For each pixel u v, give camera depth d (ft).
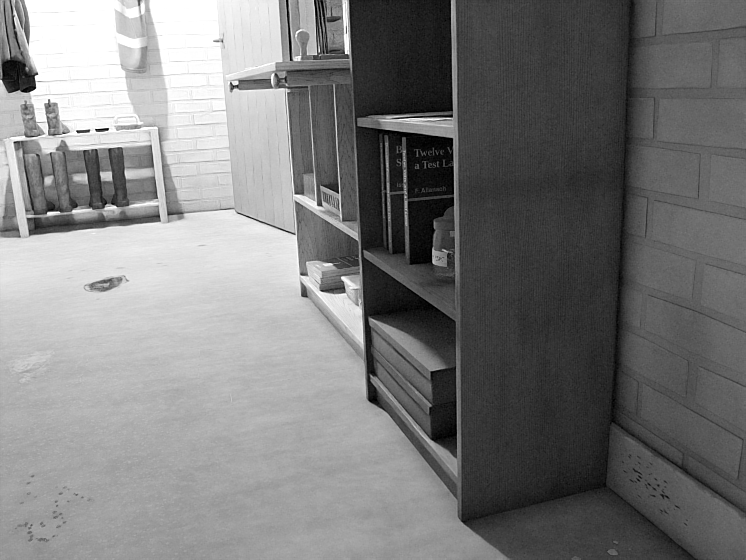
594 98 3.419
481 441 3.701
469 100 3.224
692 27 3.058
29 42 12.619
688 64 3.114
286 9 10.930
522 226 3.466
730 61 2.882
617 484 3.948
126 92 13.368
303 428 4.949
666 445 3.577
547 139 3.394
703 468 3.333
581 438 3.906
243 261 9.946
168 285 8.865
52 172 13.303
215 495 4.158
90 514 4.004
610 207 3.598
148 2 13.103
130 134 13.572
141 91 13.450
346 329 6.272
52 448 4.796
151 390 5.700
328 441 4.750
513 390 3.685
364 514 3.910
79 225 13.492
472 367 3.573
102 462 4.586
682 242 3.298
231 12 12.394
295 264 9.635
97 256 10.711
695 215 3.193
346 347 6.466
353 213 6.115
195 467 4.484
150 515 3.977
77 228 13.181
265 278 8.984
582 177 3.504
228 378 5.879
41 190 12.502
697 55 3.055
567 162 3.458
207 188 14.274
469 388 3.598
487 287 3.488
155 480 4.346
